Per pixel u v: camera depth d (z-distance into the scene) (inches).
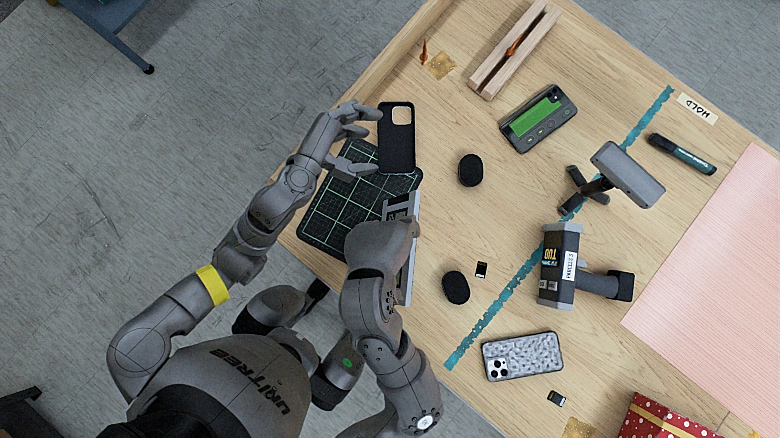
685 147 31.51
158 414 15.47
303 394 24.91
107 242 63.83
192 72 67.68
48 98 66.87
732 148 31.53
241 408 19.34
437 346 29.37
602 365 29.30
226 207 64.73
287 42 68.53
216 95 67.18
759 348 29.50
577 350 29.42
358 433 19.47
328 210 30.53
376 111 25.06
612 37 32.68
